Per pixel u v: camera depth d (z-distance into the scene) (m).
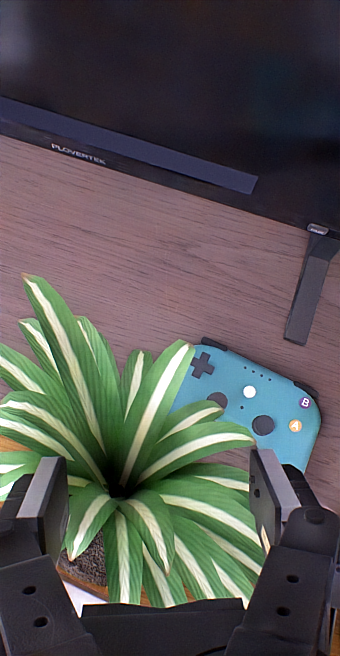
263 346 0.528
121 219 0.548
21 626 0.094
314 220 0.471
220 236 0.551
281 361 0.526
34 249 0.535
